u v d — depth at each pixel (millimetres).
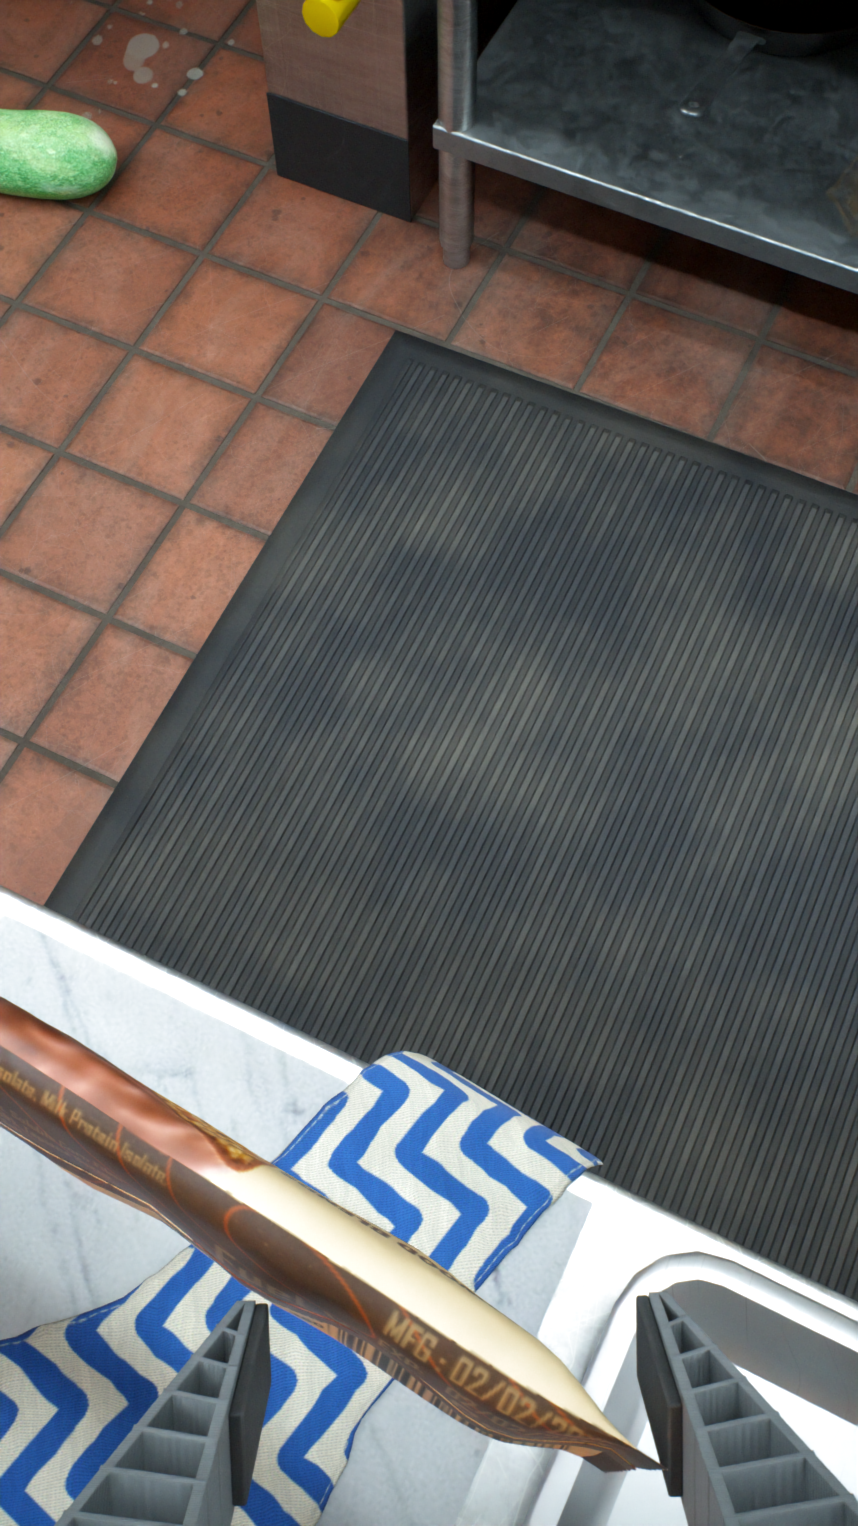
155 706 1472
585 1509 353
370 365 1650
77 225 1748
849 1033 1312
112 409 1630
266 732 1448
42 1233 388
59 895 1379
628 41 1577
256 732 1448
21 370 1655
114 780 1441
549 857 1388
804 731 1439
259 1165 222
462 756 1433
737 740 1436
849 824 1397
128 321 1682
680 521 1545
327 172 1730
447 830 1401
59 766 1446
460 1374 209
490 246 1724
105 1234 388
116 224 1748
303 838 1399
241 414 1626
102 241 1734
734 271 1700
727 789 1414
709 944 1349
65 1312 380
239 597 1514
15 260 1724
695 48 1571
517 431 1597
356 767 1430
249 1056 408
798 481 1564
